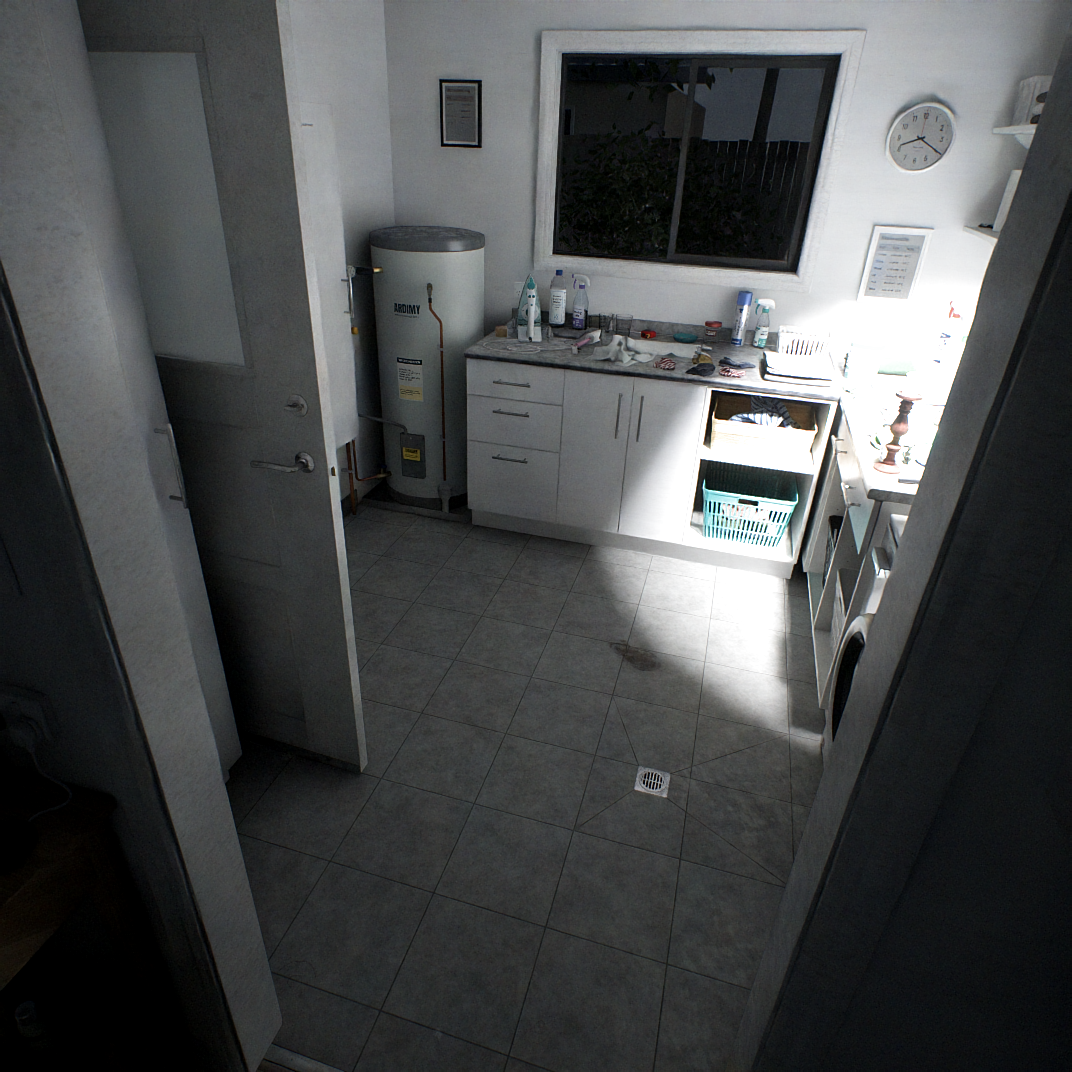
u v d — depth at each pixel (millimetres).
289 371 1593
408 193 3556
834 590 2613
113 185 1343
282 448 1699
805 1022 852
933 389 2726
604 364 2989
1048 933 708
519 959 1701
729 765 2260
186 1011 1404
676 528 3231
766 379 2847
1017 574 539
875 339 3257
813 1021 845
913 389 1954
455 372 3393
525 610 2970
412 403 3434
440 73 3267
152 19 1334
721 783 2195
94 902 1173
